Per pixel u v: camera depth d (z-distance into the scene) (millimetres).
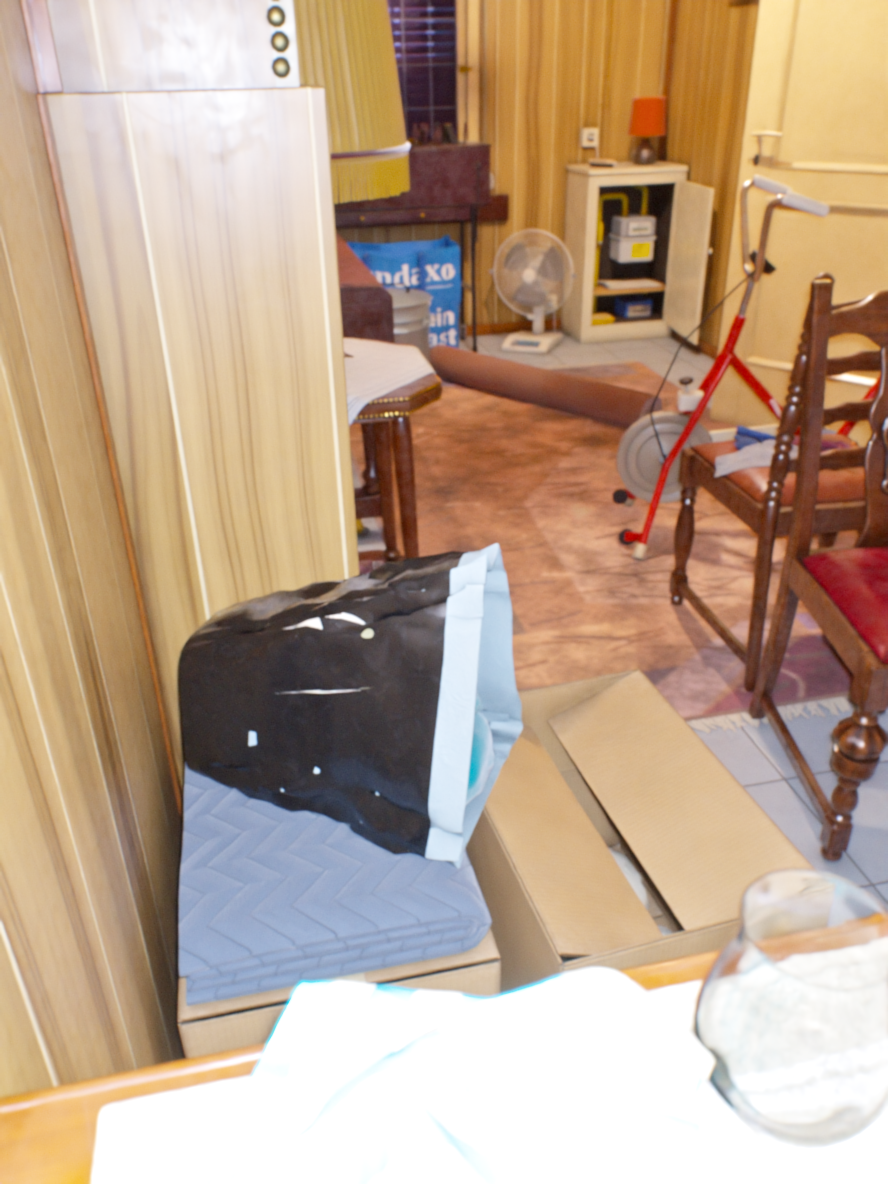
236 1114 434
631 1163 410
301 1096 439
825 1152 414
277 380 1237
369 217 4632
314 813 1178
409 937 1046
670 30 4844
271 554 1350
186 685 1172
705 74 4589
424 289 4525
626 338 5215
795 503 1868
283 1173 396
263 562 1353
